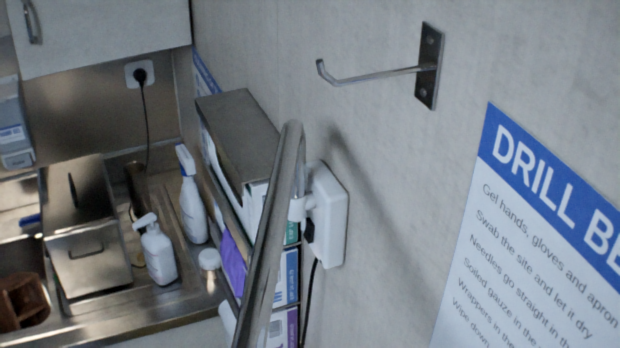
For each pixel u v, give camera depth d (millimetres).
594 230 330
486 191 432
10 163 1488
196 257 1537
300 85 753
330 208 683
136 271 1495
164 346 1443
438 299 543
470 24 403
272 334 1007
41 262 1637
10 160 1483
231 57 1041
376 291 679
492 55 389
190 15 1298
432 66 456
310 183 714
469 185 455
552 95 343
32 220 1599
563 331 375
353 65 597
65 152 1672
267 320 377
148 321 1359
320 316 911
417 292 581
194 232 1546
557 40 326
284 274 926
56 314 1356
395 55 514
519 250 408
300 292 969
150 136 1765
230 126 892
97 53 1222
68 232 1280
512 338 436
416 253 565
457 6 411
